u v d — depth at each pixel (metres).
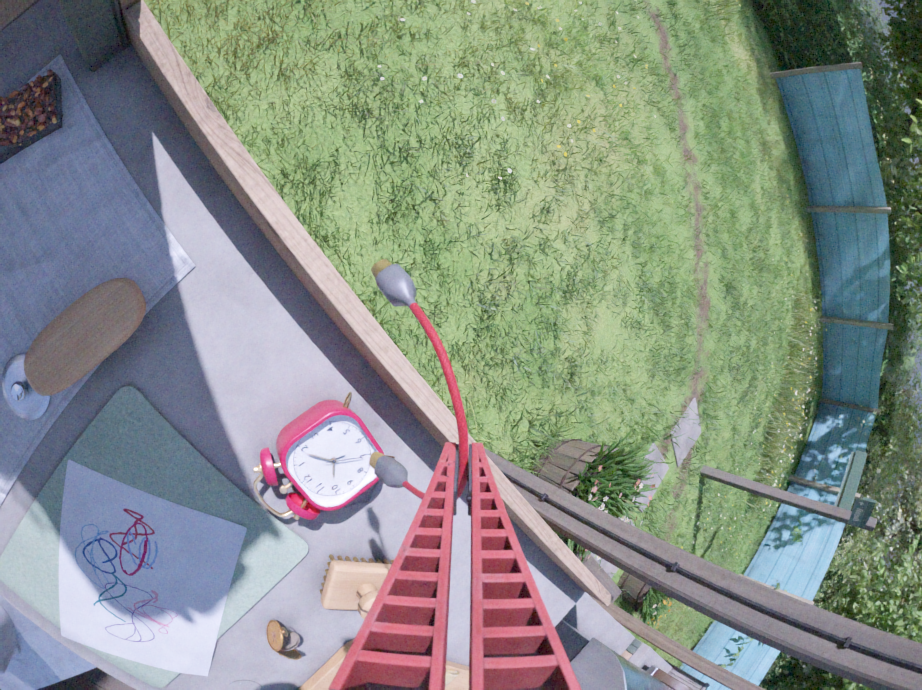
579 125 2.183
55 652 0.315
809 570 4.775
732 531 4.636
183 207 0.334
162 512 0.342
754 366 4.040
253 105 1.336
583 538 0.702
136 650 0.313
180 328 0.348
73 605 0.272
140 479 0.330
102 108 0.265
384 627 0.079
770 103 4.102
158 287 0.331
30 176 0.233
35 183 0.238
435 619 0.082
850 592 4.208
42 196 0.246
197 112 0.271
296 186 1.481
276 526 0.412
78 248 0.279
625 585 2.994
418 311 0.157
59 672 0.310
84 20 0.172
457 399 0.146
